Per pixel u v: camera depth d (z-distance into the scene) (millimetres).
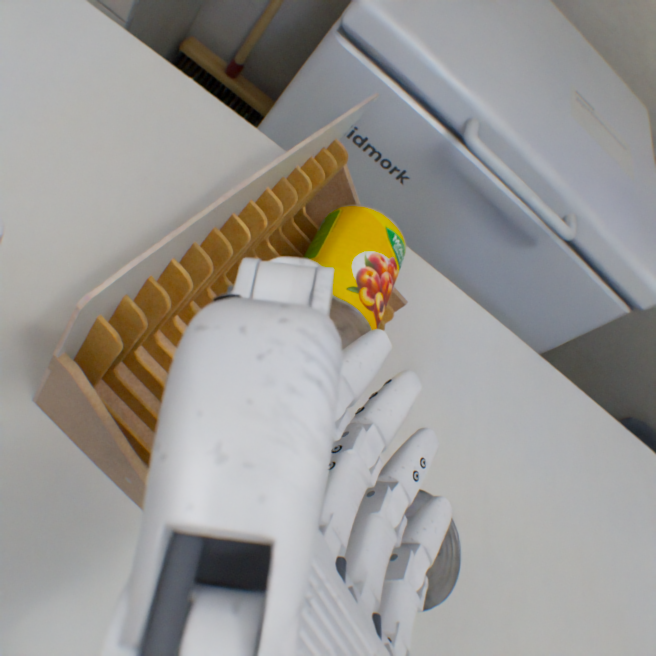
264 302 70
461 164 688
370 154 720
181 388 59
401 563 170
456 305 633
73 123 450
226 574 61
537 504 583
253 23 1277
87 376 341
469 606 483
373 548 155
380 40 603
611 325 1583
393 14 589
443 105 635
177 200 479
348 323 416
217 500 54
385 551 158
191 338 64
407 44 598
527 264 765
